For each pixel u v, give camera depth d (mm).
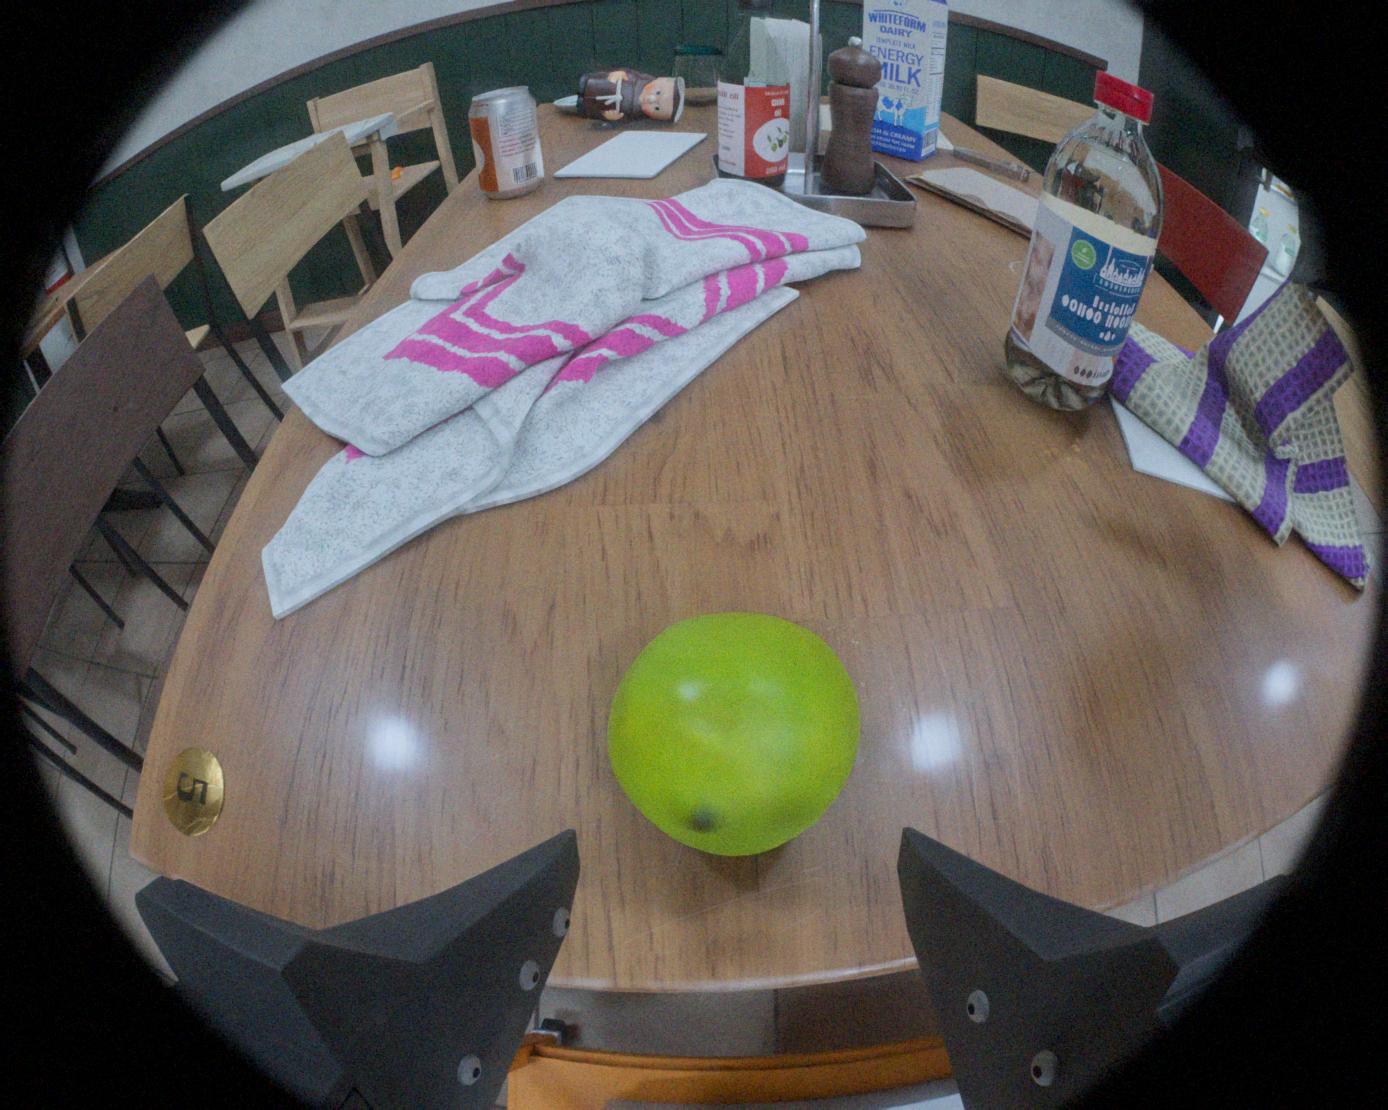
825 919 164
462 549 261
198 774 184
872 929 160
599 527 267
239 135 1293
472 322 338
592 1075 470
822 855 178
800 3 1187
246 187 1455
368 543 257
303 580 244
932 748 199
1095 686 208
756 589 245
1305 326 203
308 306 1419
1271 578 232
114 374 451
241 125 1266
